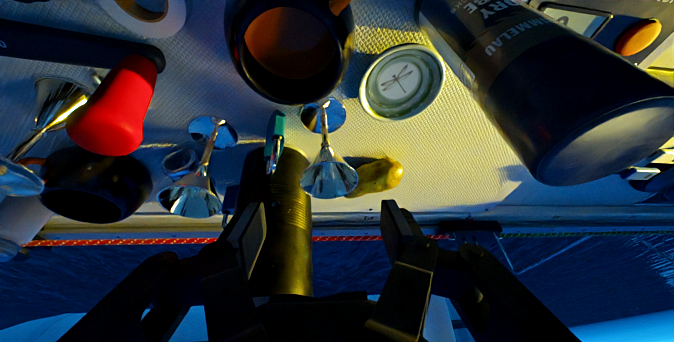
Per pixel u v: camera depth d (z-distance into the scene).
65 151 0.310
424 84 0.295
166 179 0.393
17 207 0.331
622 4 0.254
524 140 0.120
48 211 0.357
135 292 0.080
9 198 0.335
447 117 0.349
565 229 0.663
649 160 0.427
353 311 0.074
